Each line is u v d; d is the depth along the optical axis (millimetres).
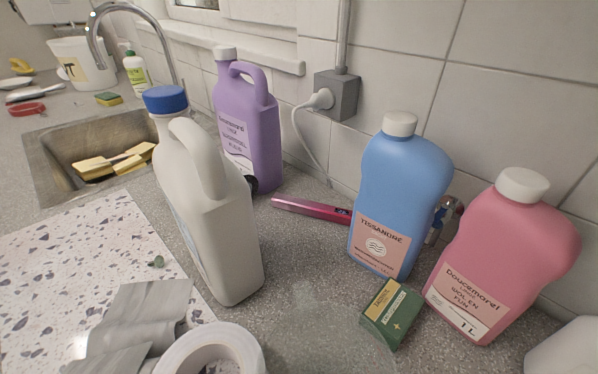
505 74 328
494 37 320
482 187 408
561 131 314
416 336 375
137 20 1132
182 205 281
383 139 329
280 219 560
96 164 935
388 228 379
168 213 573
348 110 491
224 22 903
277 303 413
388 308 376
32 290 426
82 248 494
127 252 487
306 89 589
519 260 270
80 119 955
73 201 602
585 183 319
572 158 318
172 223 549
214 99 551
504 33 312
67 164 947
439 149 323
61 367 341
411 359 352
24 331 376
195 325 384
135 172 692
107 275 449
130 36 1307
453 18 341
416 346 364
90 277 445
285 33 725
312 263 472
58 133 906
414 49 391
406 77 417
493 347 364
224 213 298
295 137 697
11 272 453
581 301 379
